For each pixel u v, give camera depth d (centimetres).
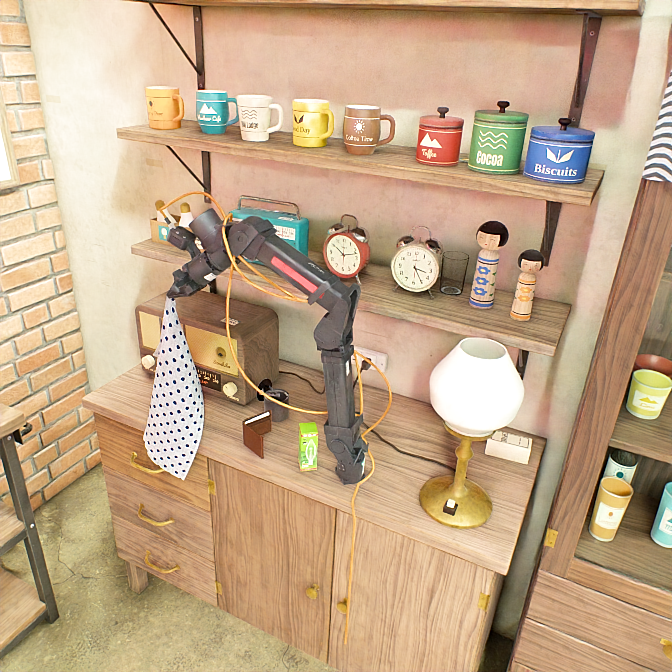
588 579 117.8
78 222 199.1
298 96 144.7
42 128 188.2
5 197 181.6
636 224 88.9
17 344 197.9
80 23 166.4
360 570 134.6
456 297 134.5
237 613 165.4
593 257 127.9
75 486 235.7
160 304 159.3
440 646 132.2
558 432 147.9
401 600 132.2
